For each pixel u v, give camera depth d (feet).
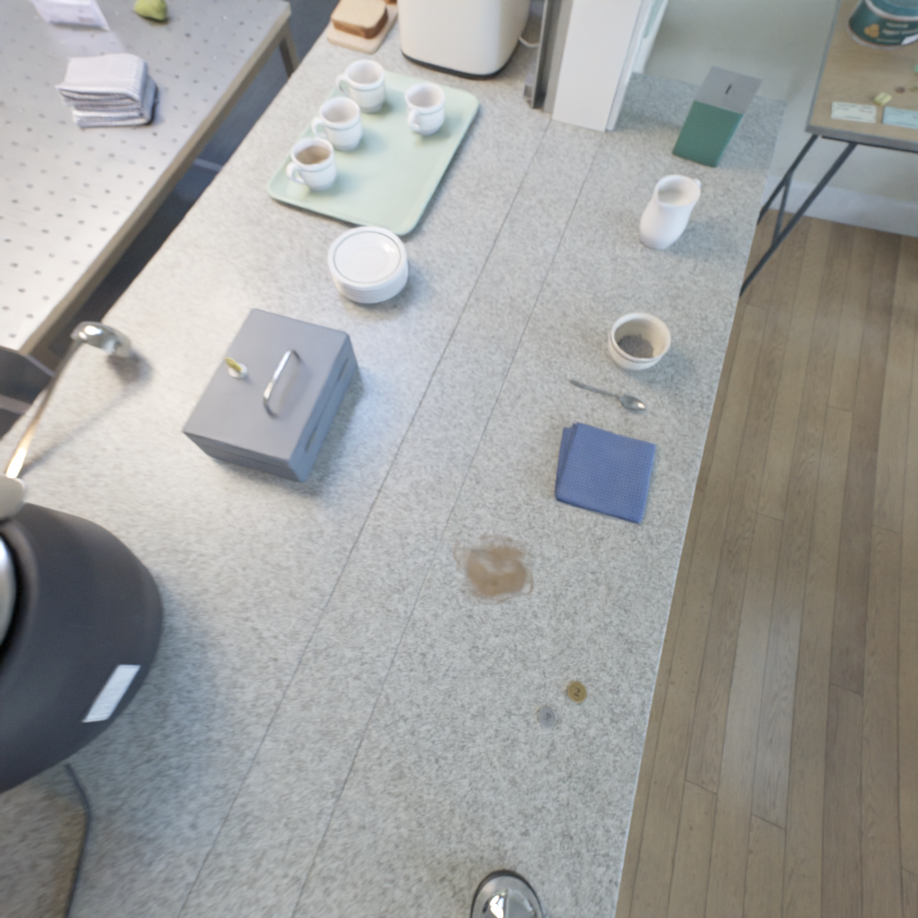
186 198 7.719
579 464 2.819
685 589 5.489
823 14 5.848
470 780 2.266
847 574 5.561
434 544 2.672
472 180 3.715
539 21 4.403
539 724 2.349
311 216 3.579
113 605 2.050
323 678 2.424
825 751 4.931
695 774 4.844
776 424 6.255
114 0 4.930
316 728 2.344
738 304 6.958
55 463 2.855
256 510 2.747
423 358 3.126
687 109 3.980
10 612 1.761
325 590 2.581
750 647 5.270
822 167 7.033
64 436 2.918
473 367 3.101
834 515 5.812
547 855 2.168
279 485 2.802
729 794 4.789
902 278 7.091
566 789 2.255
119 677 2.079
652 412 2.977
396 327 3.217
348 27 4.228
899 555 5.643
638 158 3.789
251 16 4.889
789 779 4.841
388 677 2.425
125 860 2.175
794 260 7.238
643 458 2.828
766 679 5.157
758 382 6.485
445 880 2.137
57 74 4.537
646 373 3.081
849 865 4.618
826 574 5.559
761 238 7.400
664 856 4.612
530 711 2.369
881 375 6.513
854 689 5.134
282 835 2.196
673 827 4.690
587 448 2.857
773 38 6.121
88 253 3.804
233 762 2.297
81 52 4.651
